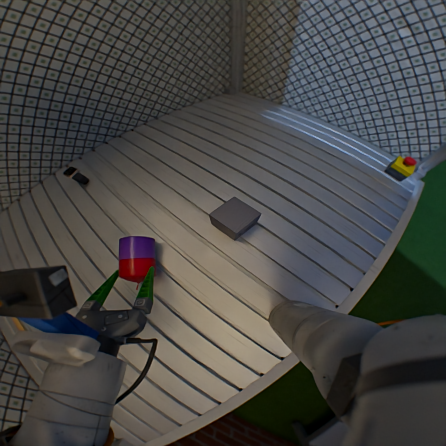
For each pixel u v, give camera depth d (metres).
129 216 0.413
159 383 0.248
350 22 0.238
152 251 0.332
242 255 0.369
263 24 0.362
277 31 0.368
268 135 0.542
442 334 0.053
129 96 0.462
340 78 0.415
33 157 0.404
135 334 0.180
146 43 0.332
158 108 0.573
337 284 0.336
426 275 0.999
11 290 0.092
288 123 0.579
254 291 0.335
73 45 0.234
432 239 1.126
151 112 0.570
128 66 0.370
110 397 0.096
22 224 0.407
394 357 0.054
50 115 0.350
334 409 0.076
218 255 0.369
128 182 0.460
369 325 0.136
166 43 0.362
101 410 0.079
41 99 0.299
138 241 0.317
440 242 1.111
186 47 0.407
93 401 0.082
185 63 0.464
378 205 0.422
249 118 0.599
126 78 0.402
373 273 0.345
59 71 0.270
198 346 0.287
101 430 0.064
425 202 1.291
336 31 0.283
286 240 0.382
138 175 0.470
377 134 0.500
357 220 0.401
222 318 0.322
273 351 0.289
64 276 0.119
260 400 0.700
